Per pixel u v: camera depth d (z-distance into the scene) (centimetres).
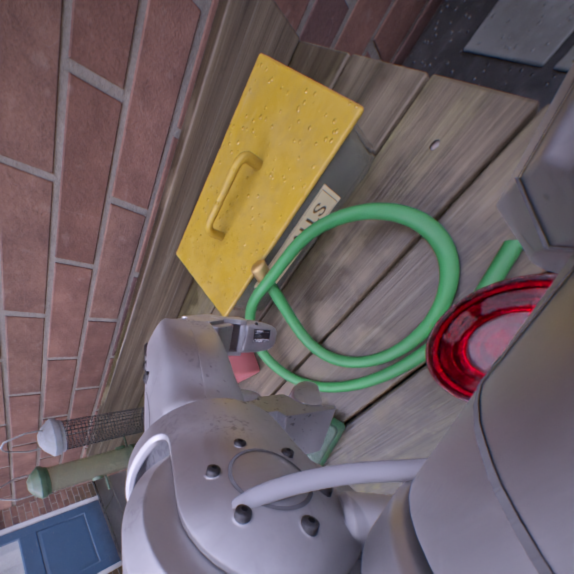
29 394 64.8
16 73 28.7
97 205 41.6
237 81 32.1
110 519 363.2
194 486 5.2
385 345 30.0
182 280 51.0
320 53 30.9
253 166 29.4
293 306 37.6
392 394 30.1
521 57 32.8
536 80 32.5
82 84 31.5
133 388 70.2
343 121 23.3
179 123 38.9
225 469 5.4
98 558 344.3
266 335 19.7
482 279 23.1
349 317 32.4
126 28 30.0
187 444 6.4
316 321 35.5
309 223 30.5
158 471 6.1
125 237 47.4
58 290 48.7
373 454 32.5
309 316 36.1
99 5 28.0
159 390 10.0
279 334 39.9
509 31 33.2
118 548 354.5
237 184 32.4
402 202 27.2
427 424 28.1
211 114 33.4
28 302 47.7
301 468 5.7
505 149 21.9
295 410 12.4
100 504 388.0
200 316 18.1
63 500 369.8
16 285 44.6
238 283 34.4
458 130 23.7
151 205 45.8
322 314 34.8
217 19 28.2
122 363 60.6
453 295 24.7
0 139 31.6
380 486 32.4
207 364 10.6
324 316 34.6
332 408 13.1
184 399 9.2
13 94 29.6
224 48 29.4
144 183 42.5
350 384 32.1
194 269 40.3
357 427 33.4
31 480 62.9
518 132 22.0
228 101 33.2
